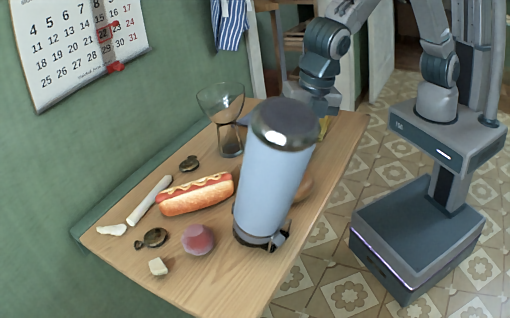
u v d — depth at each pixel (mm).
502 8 625
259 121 357
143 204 618
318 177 655
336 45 539
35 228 519
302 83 610
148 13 685
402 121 964
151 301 868
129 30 644
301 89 607
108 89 642
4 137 436
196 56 872
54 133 540
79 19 521
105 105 644
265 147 360
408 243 1124
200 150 796
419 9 695
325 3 2046
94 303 673
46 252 546
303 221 561
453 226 1139
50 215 553
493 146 802
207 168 729
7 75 416
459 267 1226
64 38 504
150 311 867
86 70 572
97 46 581
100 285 690
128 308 783
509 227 1317
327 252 1471
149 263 491
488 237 1313
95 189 657
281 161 366
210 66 934
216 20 848
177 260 516
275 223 467
